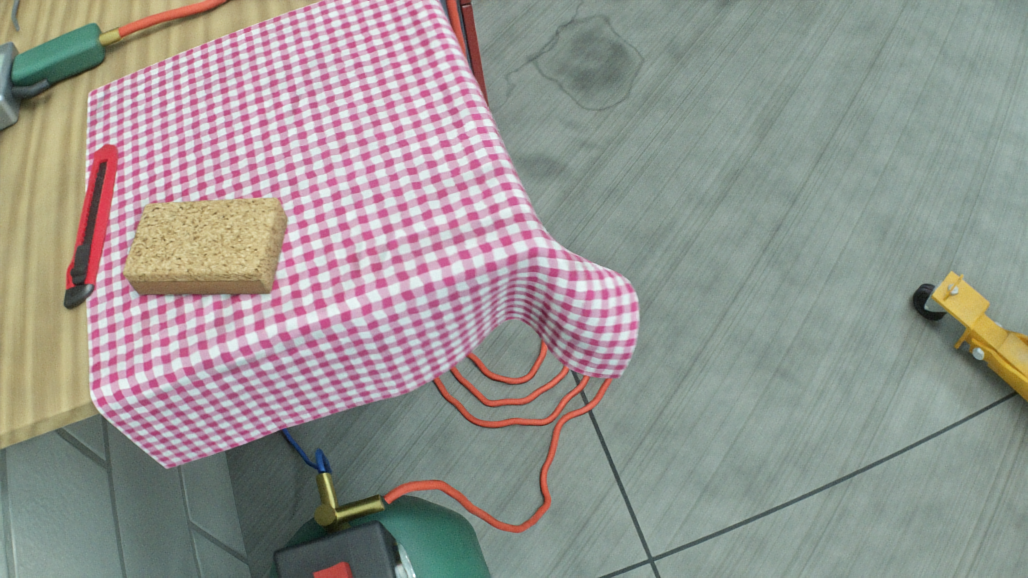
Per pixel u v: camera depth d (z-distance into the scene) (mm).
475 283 560
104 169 631
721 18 1797
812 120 1625
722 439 1311
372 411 1391
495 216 569
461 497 958
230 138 636
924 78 1668
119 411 541
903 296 1407
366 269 558
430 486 896
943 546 1177
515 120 1684
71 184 635
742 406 1336
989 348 1257
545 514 1278
